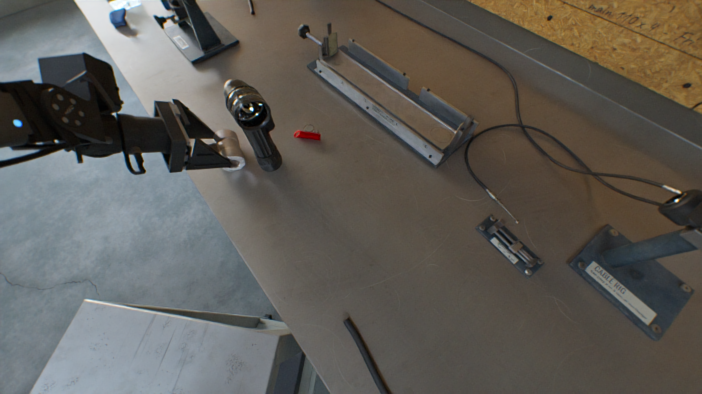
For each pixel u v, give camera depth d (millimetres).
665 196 481
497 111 587
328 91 627
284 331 453
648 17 474
